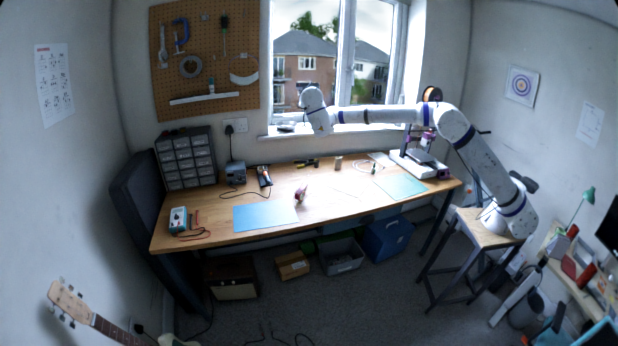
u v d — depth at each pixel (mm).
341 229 994
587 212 580
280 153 1361
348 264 1475
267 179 1049
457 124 629
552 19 503
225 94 953
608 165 380
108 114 731
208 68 933
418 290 1351
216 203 972
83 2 301
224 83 1005
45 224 285
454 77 1532
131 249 841
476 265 1479
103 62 611
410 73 1494
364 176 1255
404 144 1323
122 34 647
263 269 1530
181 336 958
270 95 1342
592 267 324
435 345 947
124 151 915
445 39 1301
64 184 408
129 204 644
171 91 914
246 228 840
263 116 1201
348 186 1147
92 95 571
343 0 1139
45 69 240
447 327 1042
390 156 1478
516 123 1183
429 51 1320
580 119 585
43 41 182
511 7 809
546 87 818
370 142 1568
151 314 818
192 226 822
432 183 1215
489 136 1481
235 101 1077
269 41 1152
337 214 946
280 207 972
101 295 480
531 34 762
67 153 430
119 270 673
